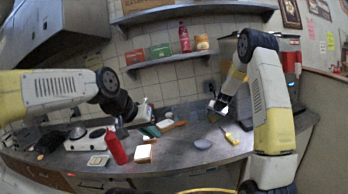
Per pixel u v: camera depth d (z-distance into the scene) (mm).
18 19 369
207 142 725
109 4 927
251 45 275
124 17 765
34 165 676
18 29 392
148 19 912
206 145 717
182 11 854
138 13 760
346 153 215
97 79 240
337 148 320
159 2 754
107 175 627
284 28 961
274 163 172
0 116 63
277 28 969
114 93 276
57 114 1223
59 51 1002
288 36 608
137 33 1015
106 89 256
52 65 1064
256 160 214
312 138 615
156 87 1143
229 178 860
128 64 932
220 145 694
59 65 1064
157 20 986
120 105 293
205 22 989
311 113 628
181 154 699
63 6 410
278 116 204
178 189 880
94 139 855
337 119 361
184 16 976
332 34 860
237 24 979
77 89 193
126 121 336
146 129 405
